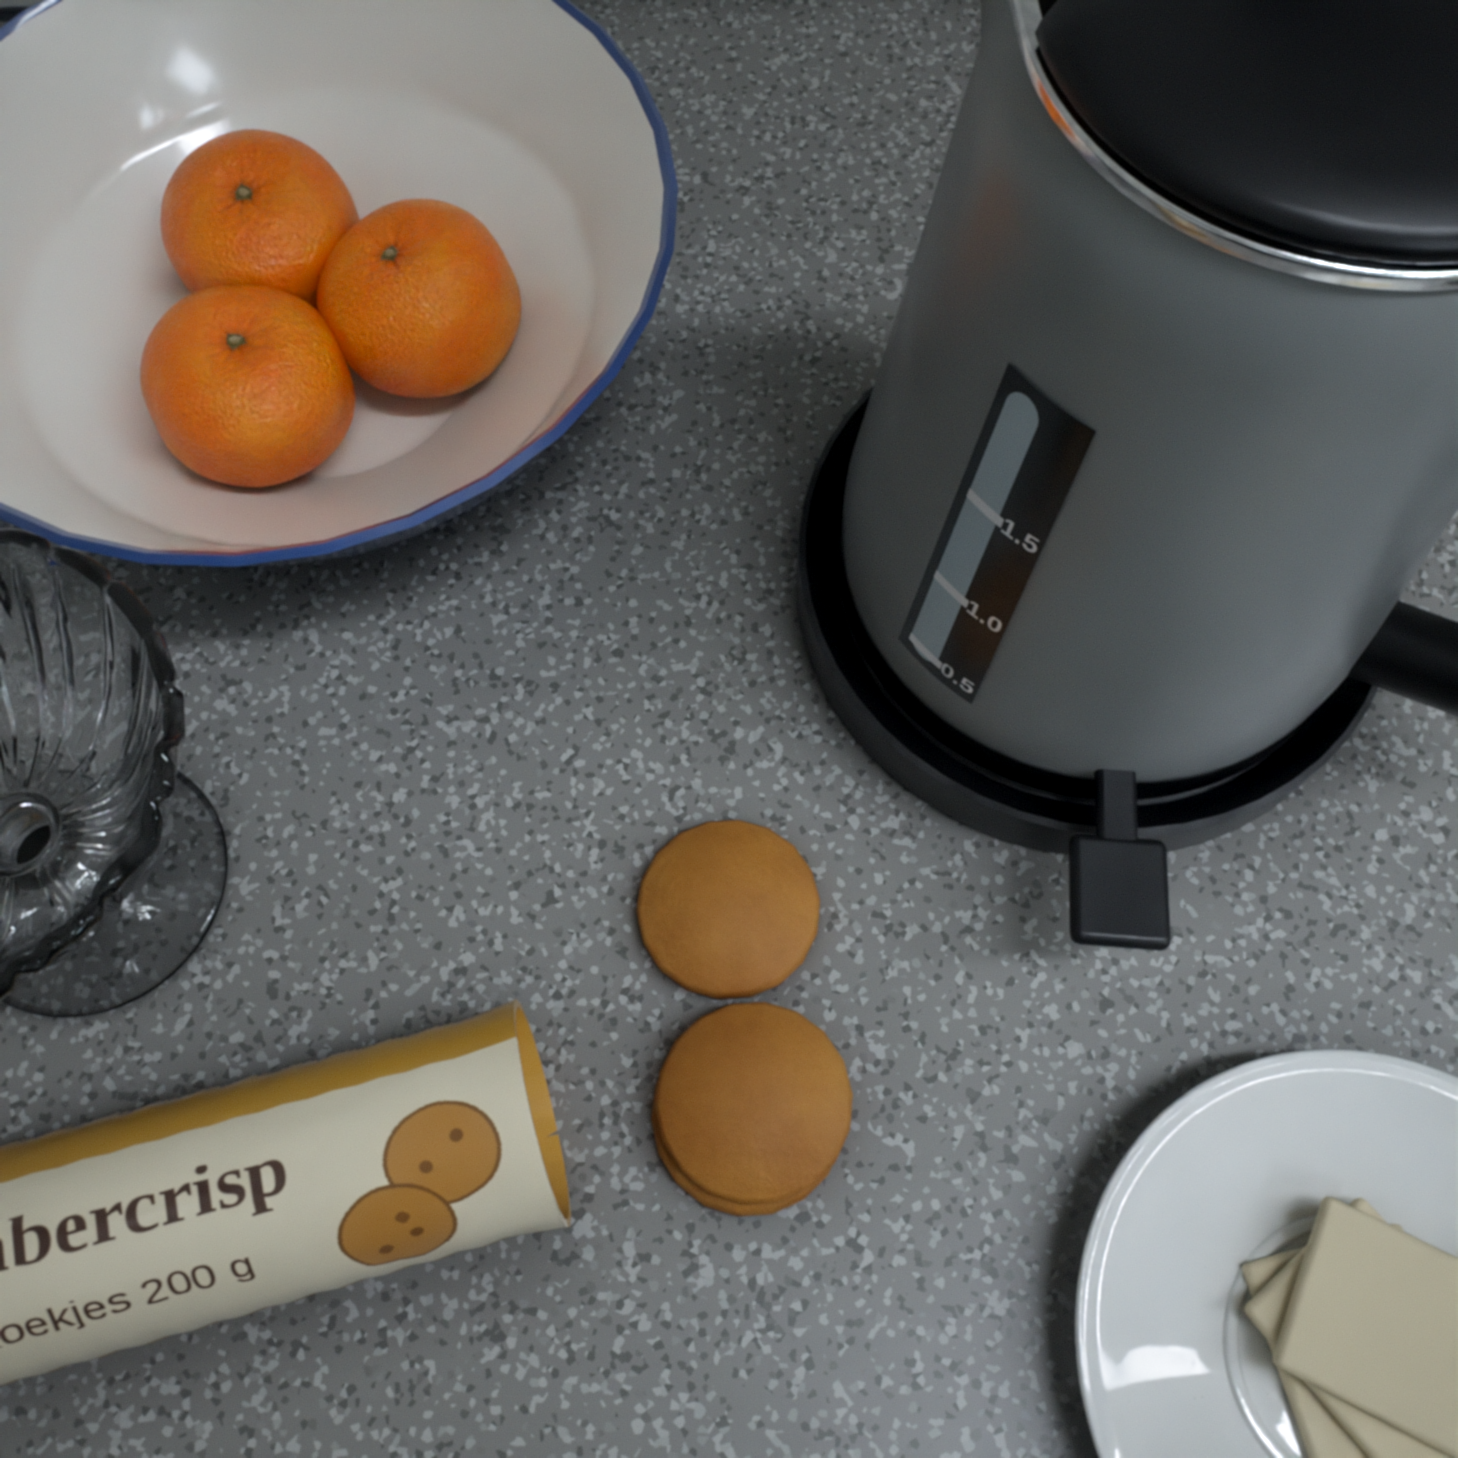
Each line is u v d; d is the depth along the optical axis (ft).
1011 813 1.243
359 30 1.490
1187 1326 1.112
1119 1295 1.101
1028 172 0.796
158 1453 1.110
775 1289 1.155
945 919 1.280
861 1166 1.194
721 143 1.659
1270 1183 1.154
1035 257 0.818
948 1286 1.155
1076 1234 1.171
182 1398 1.126
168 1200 1.017
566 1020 1.245
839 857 1.304
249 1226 1.016
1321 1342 1.074
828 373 1.525
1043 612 1.034
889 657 1.256
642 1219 1.178
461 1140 1.034
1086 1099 1.215
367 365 1.378
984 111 0.845
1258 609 0.970
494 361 1.412
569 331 1.414
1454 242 0.685
